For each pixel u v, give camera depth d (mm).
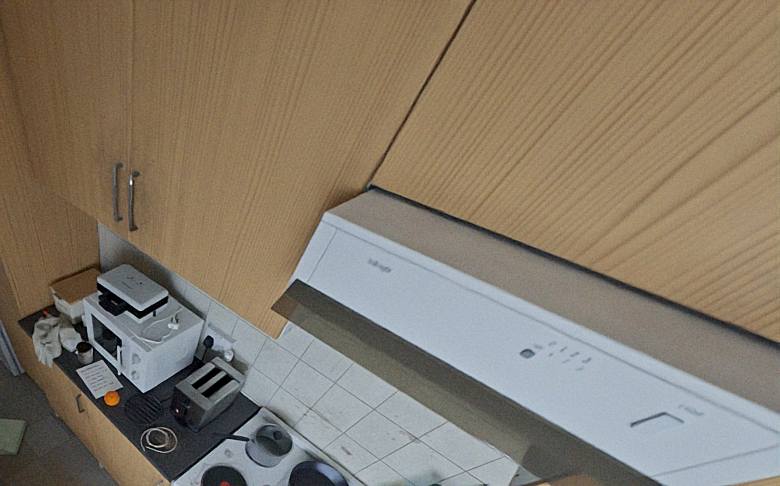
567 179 343
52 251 1433
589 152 325
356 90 425
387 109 413
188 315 1231
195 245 774
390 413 930
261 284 696
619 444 339
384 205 444
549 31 306
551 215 364
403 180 439
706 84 269
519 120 345
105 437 1524
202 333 1363
